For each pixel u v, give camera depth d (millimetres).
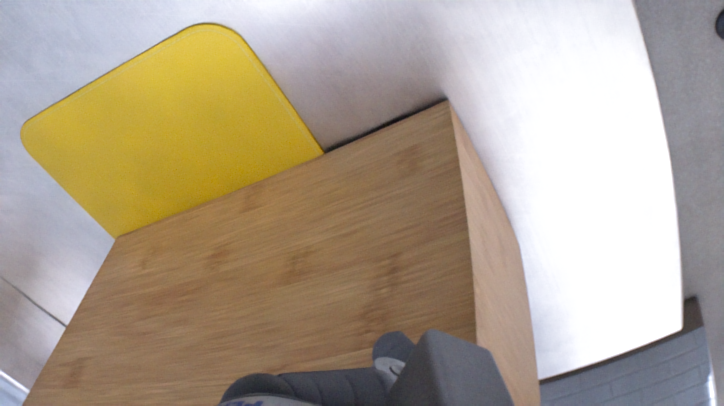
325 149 362
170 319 335
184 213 434
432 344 74
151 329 340
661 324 348
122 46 362
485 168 326
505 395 61
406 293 223
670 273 313
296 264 295
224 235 370
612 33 237
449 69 294
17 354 596
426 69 300
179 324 325
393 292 230
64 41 375
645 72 239
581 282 355
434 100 310
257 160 384
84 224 502
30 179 485
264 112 356
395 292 229
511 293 264
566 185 309
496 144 312
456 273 210
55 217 510
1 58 403
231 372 262
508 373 205
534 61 269
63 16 361
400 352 162
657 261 312
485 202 282
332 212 307
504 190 331
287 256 306
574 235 331
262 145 374
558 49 258
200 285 343
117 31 356
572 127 283
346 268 264
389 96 320
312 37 314
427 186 265
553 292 372
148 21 344
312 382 105
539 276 367
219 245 364
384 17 290
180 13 333
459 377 64
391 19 289
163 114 385
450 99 306
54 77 399
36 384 377
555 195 317
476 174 288
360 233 277
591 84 261
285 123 356
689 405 1060
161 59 356
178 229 421
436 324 198
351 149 341
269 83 341
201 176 411
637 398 1275
